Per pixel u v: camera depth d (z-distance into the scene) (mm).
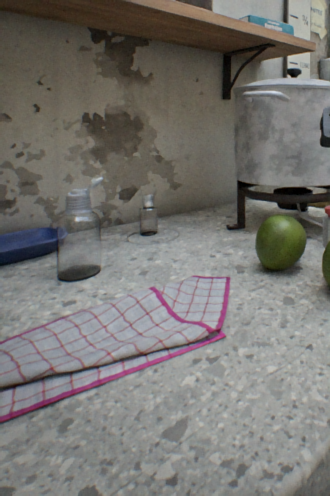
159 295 357
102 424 222
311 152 574
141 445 208
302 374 270
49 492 179
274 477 190
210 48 791
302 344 307
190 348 298
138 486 184
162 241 576
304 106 569
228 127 868
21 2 494
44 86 577
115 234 609
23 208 561
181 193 776
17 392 246
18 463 195
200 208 814
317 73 1127
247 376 267
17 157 553
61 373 265
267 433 217
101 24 602
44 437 212
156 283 422
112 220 666
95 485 184
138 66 694
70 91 606
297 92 567
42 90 575
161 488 183
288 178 573
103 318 330
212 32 654
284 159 573
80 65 616
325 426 223
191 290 395
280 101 570
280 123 571
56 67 589
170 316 340
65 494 179
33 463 195
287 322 342
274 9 973
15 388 249
